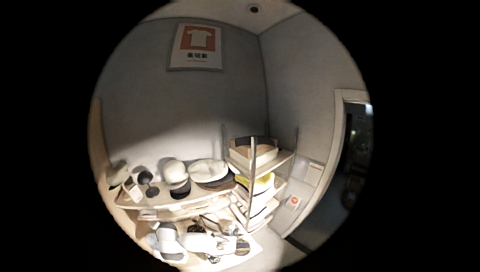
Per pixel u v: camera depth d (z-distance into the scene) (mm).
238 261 266
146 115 471
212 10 342
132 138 430
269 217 955
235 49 685
